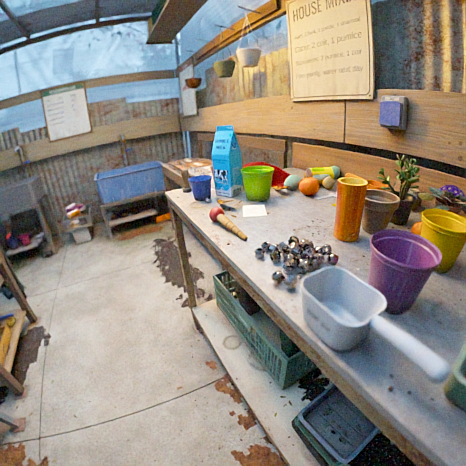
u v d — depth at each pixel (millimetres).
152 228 2790
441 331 283
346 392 280
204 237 695
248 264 510
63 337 1335
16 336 1143
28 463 605
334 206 767
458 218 404
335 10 739
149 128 2891
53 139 2378
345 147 1115
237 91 1831
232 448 779
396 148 774
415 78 674
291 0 900
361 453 554
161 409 950
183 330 1408
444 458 135
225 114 1900
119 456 728
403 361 259
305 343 353
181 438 824
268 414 750
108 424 859
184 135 3171
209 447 787
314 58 947
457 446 139
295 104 1185
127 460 716
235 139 856
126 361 1199
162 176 2692
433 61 583
